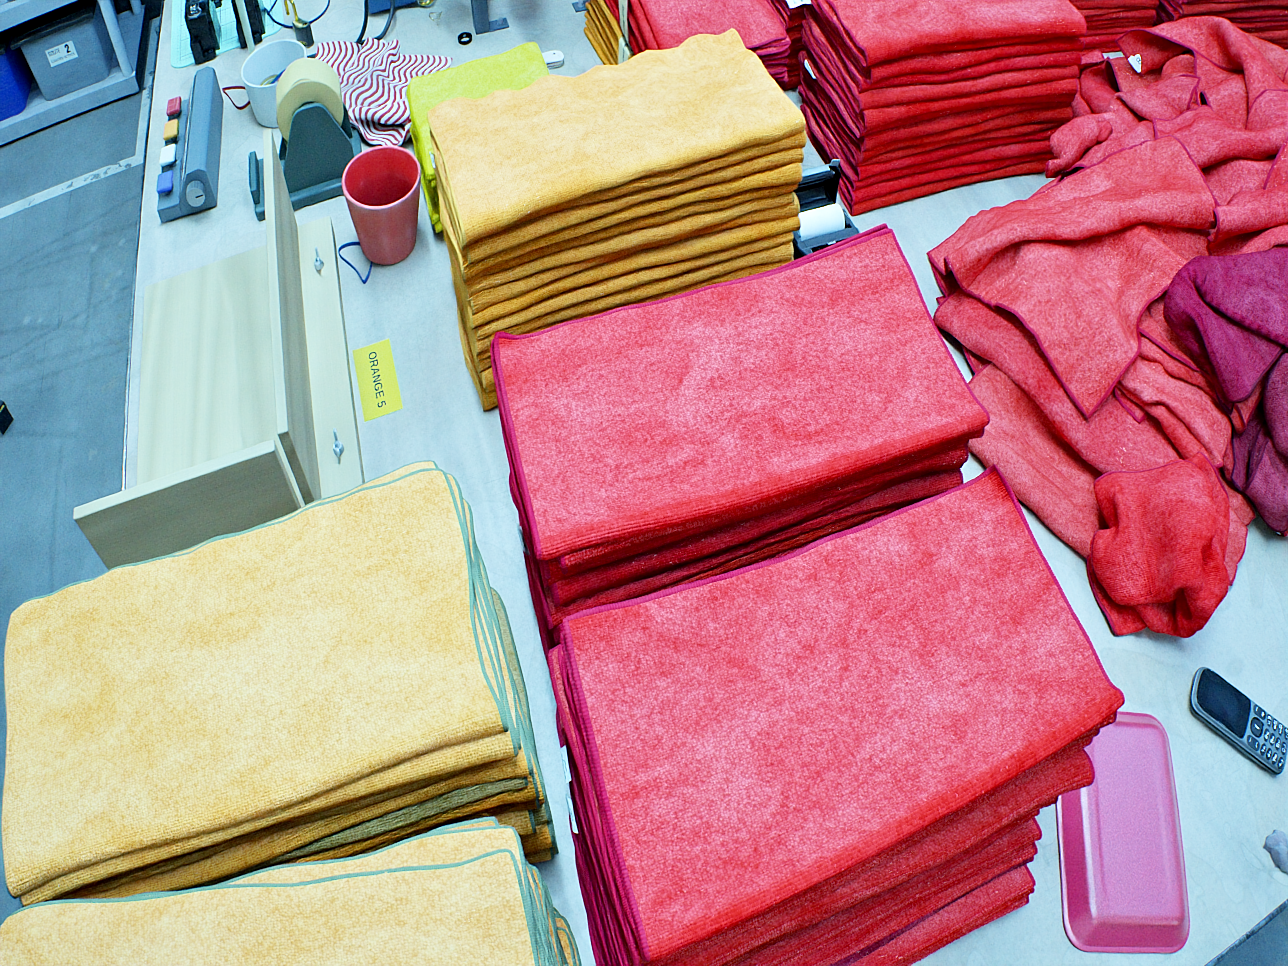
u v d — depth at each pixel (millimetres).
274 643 631
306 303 1102
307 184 1225
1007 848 737
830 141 1243
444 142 937
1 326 2396
